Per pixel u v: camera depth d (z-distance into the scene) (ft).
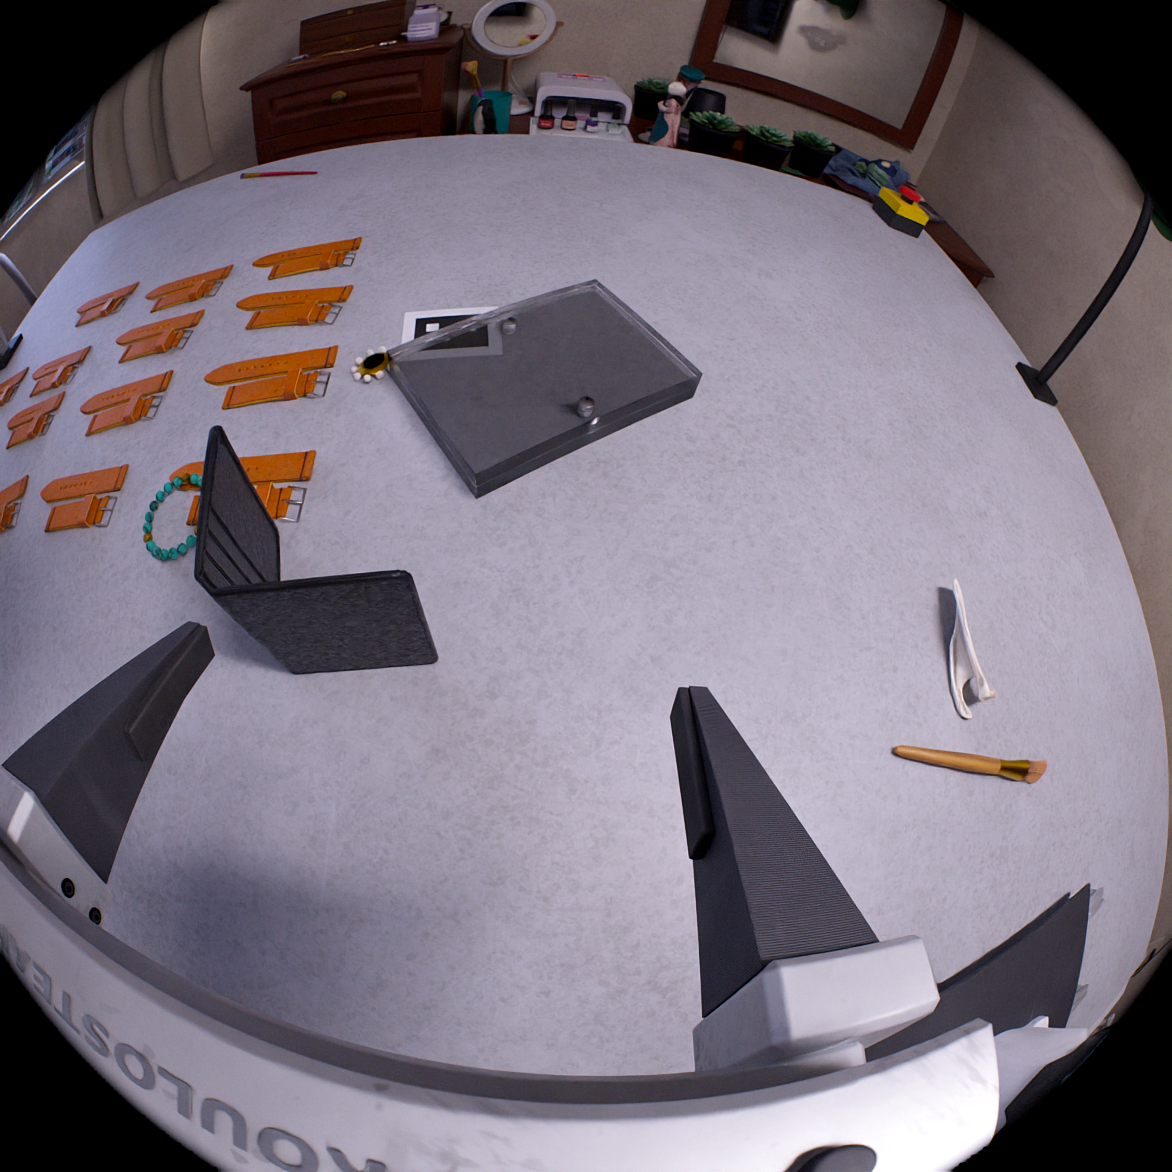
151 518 0.956
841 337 1.543
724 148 2.693
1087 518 1.462
